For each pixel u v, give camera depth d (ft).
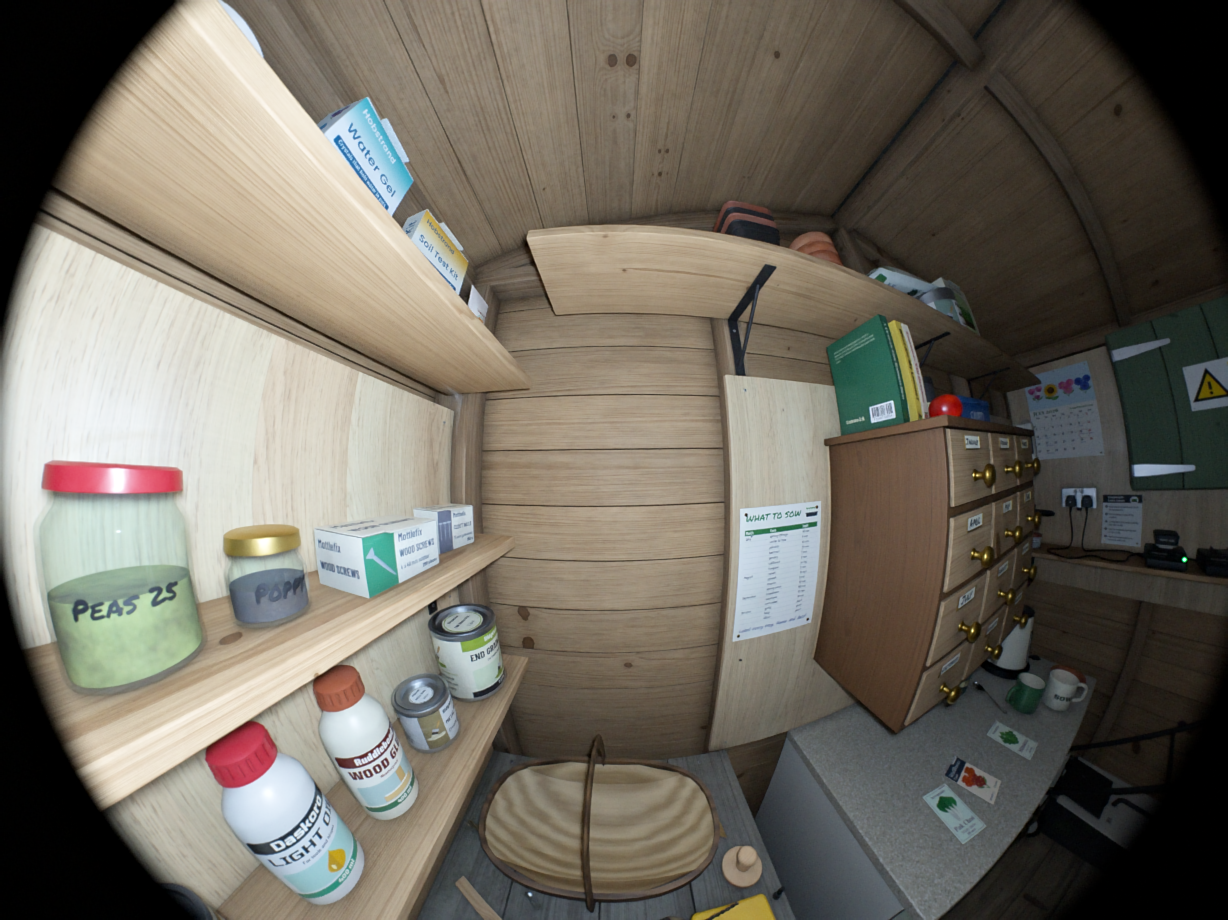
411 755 0.451
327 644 0.248
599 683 1.534
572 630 1.574
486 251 1.574
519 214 1.379
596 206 1.540
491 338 0.903
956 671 0.559
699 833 0.539
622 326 1.794
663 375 1.769
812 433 1.499
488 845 0.386
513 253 1.674
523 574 1.600
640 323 1.802
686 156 1.224
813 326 1.522
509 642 1.539
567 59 0.479
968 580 0.622
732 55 0.496
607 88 0.676
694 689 1.553
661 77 0.642
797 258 0.946
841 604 1.206
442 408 1.323
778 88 0.664
